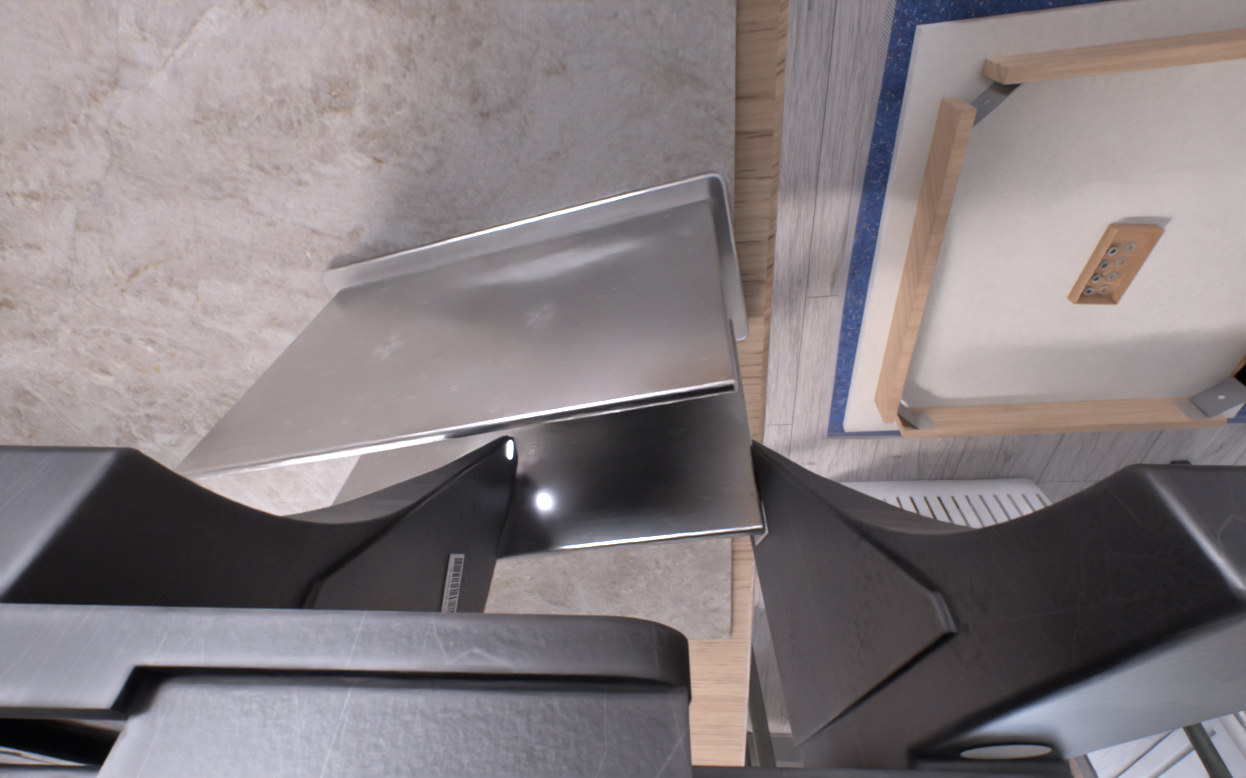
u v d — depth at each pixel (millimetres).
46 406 247
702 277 127
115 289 203
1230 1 690
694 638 343
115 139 167
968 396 1115
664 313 120
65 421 252
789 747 2348
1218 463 1218
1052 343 1022
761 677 2055
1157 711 50
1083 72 689
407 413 118
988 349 1040
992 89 749
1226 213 853
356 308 173
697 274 129
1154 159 811
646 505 136
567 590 317
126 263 195
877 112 816
